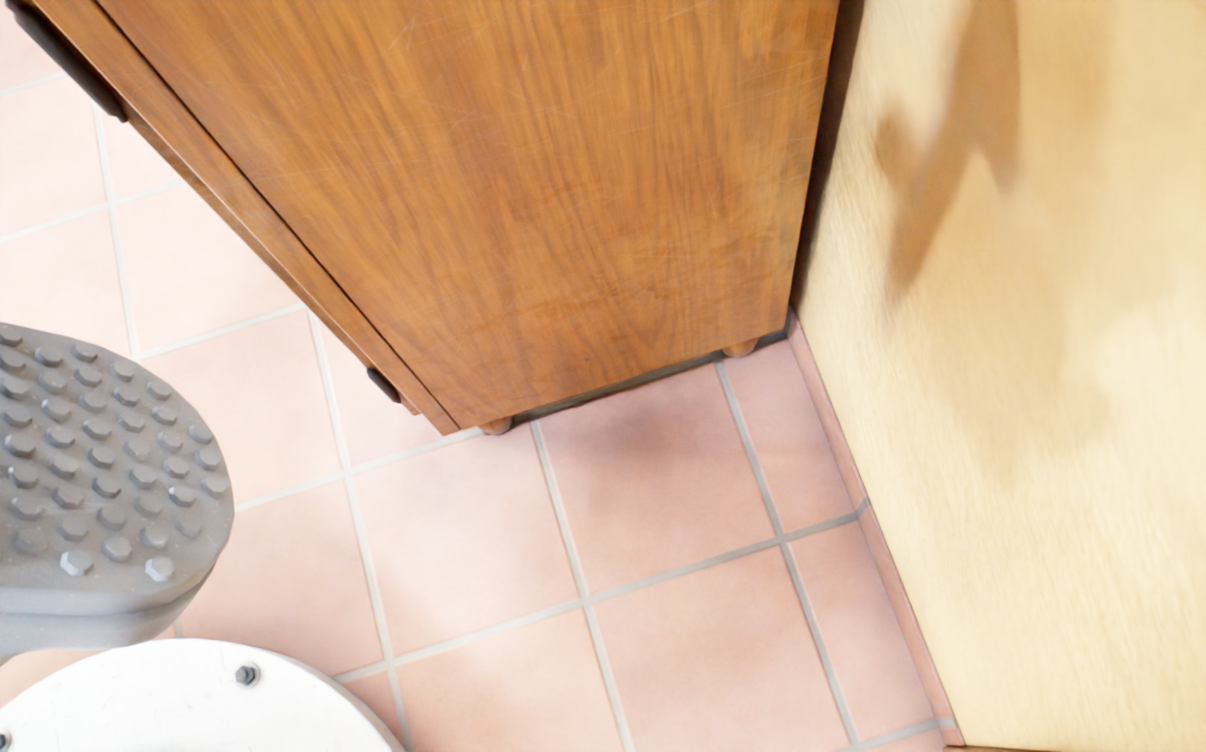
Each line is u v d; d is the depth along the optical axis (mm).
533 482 1084
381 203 606
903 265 659
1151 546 448
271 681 1002
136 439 121
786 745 981
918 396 717
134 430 123
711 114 621
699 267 820
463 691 1026
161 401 129
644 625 1028
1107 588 507
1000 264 511
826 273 865
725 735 989
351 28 468
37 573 102
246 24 448
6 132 1288
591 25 514
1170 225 359
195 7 431
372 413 1126
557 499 1076
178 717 1000
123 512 112
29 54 1322
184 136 503
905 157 595
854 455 980
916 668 986
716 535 1048
